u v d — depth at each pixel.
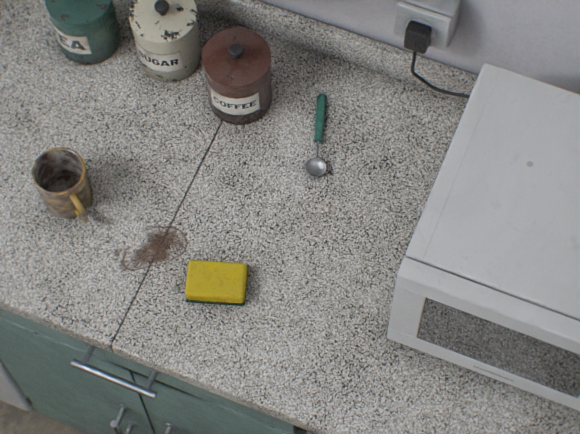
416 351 1.976
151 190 2.093
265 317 2.001
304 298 2.013
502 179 1.796
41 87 2.174
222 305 2.009
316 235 2.058
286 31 2.180
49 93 2.169
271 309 2.006
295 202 2.082
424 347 1.940
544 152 1.814
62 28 2.101
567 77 2.010
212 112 2.152
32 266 2.038
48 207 2.050
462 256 1.748
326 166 2.096
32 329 2.169
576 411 1.935
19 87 2.175
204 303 2.011
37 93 2.169
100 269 2.036
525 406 1.939
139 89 2.171
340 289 2.019
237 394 1.950
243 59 2.041
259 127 2.140
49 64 2.193
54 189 2.087
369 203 2.081
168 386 2.145
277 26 2.177
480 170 1.802
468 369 1.964
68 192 1.987
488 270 1.740
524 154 1.812
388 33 2.101
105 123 2.145
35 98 2.165
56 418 2.756
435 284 1.734
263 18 2.172
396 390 1.951
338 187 2.093
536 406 1.939
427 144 2.125
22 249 2.051
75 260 2.042
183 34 2.063
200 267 1.999
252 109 2.100
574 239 1.758
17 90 2.172
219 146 2.125
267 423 2.099
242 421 2.151
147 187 2.095
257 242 2.053
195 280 1.990
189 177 2.102
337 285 2.022
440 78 2.119
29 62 2.195
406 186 2.093
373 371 1.963
